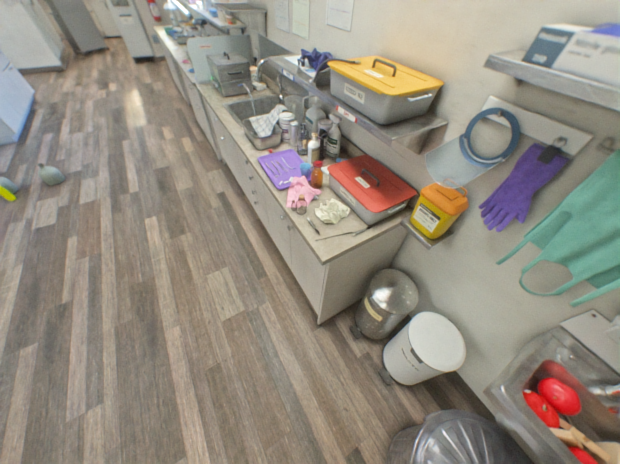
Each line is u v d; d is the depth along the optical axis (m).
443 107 0.944
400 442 1.163
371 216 1.107
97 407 1.353
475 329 1.215
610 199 0.587
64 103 3.891
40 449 1.231
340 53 1.324
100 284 1.844
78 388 1.407
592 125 0.626
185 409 1.365
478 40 0.769
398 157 1.238
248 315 1.736
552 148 0.673
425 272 1.379
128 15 4.845
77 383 1.423
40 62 4.645
